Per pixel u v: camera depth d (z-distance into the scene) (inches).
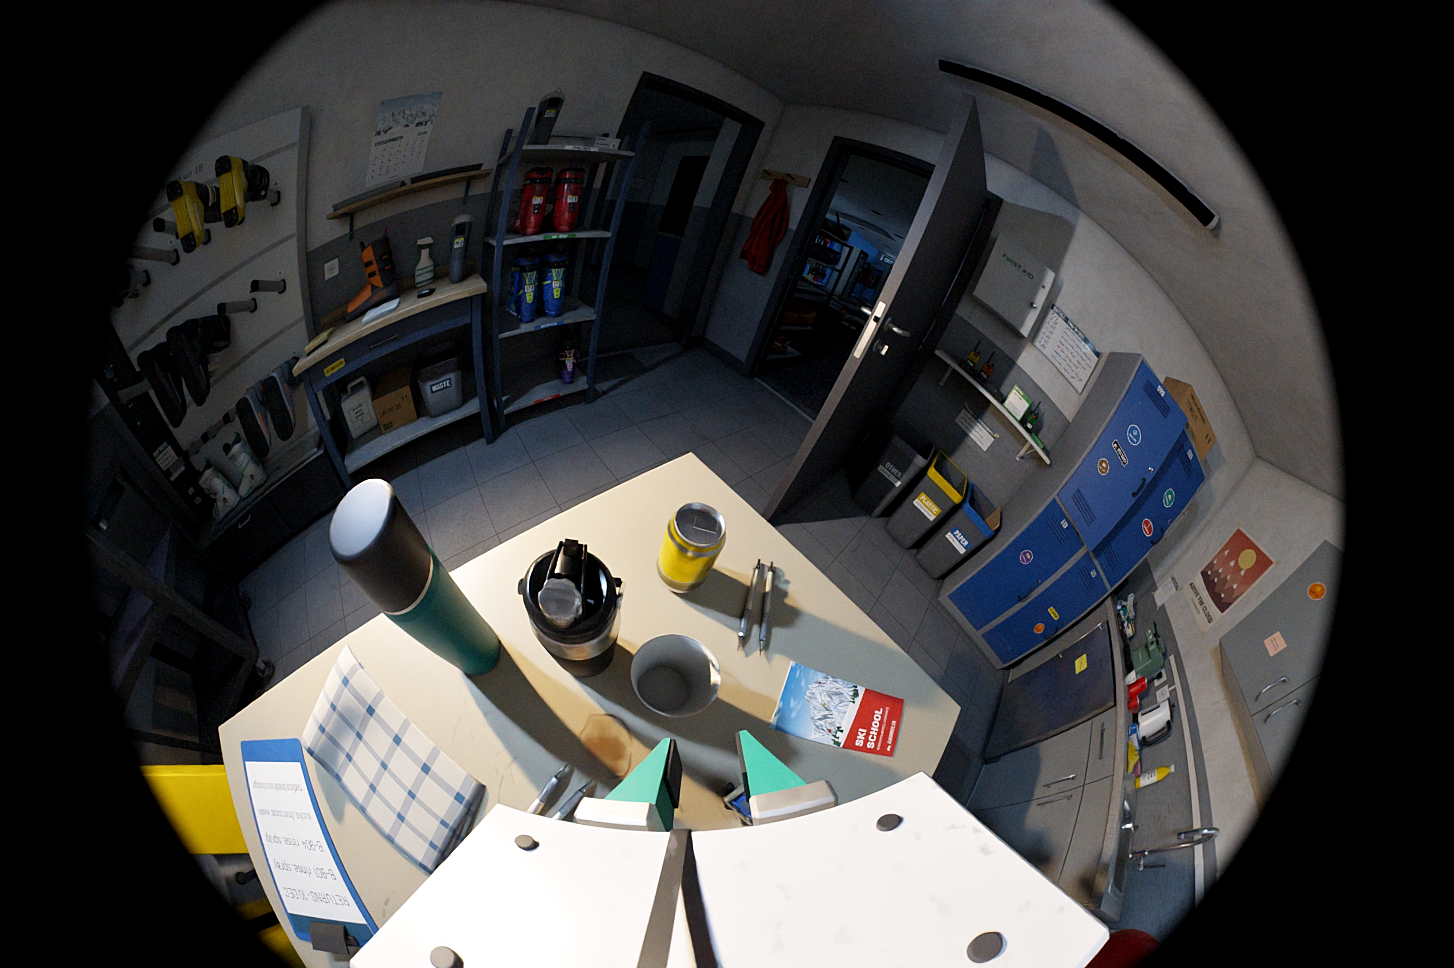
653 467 63.19
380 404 33.60
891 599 57.29
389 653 8.57
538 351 68.29
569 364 62.59
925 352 58.73
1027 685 37.06
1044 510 36.60
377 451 34.98
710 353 104.96
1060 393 36.47
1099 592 26.46
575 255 54.09
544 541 16.03
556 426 63.40
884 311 31.46
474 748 7.98
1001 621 47.88
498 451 54.77
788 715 13.23
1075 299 23.51
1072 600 32.55
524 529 46.68
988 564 48.67
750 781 3.16
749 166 57.67
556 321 50.18
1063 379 34.63
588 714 11.19
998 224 29.03
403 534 5.12
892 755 12.07
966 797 27.22
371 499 4.56
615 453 62.90
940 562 61.47
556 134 25.99
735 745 11.83
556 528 16.76
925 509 60.76
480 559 14.03
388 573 4.57
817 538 62.69
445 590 7.12
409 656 9.14
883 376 50.84
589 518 17.83
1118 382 17.81
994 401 44.68
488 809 6.13
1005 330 41.89
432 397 40.90
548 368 67.96
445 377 40.53
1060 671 29.24
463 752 7.57
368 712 5.63
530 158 25.72
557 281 46.48
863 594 56.46
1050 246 21.72
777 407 91.90
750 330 91.04
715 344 102.53
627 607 15.17
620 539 17.56
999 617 48.19
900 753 12.24
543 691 11.18
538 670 11.73
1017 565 43.30
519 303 44.45
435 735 7.38
